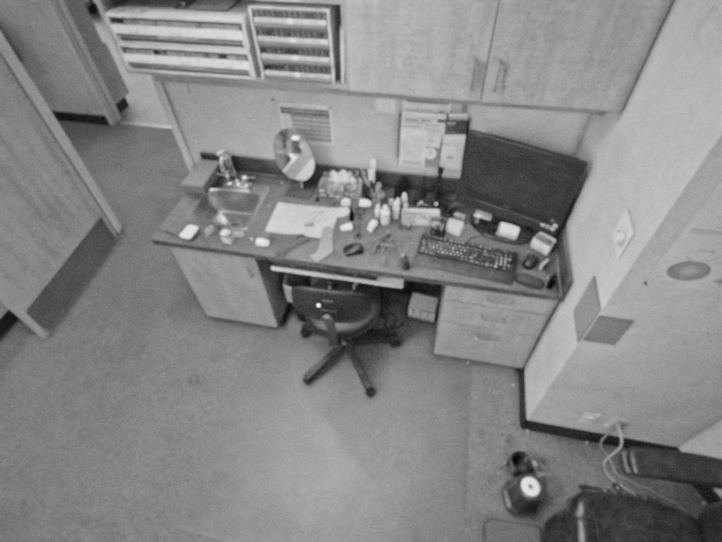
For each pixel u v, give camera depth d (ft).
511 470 6.881
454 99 5.870
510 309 6.696
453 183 7.460
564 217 6.695
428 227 7.112
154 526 6.658
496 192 6.634
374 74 5.260
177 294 9.680
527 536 6.088
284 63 5.407
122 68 17.555
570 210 6.472
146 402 8.003
